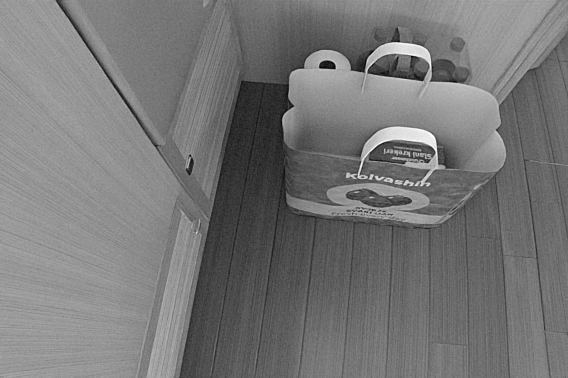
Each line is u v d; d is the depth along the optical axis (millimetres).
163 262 593
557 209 936
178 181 628
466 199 731
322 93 773
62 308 335
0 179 249
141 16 400
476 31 818
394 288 868
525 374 778
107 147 393
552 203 944
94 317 394
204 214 808
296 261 900
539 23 765
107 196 404
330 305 856
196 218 733
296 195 830
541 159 998
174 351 693
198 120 713
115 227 428
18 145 263
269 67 1051
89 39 327
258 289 874
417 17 812
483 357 796
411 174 640
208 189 831
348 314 847
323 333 831
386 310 848
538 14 745
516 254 891
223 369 802
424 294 860
